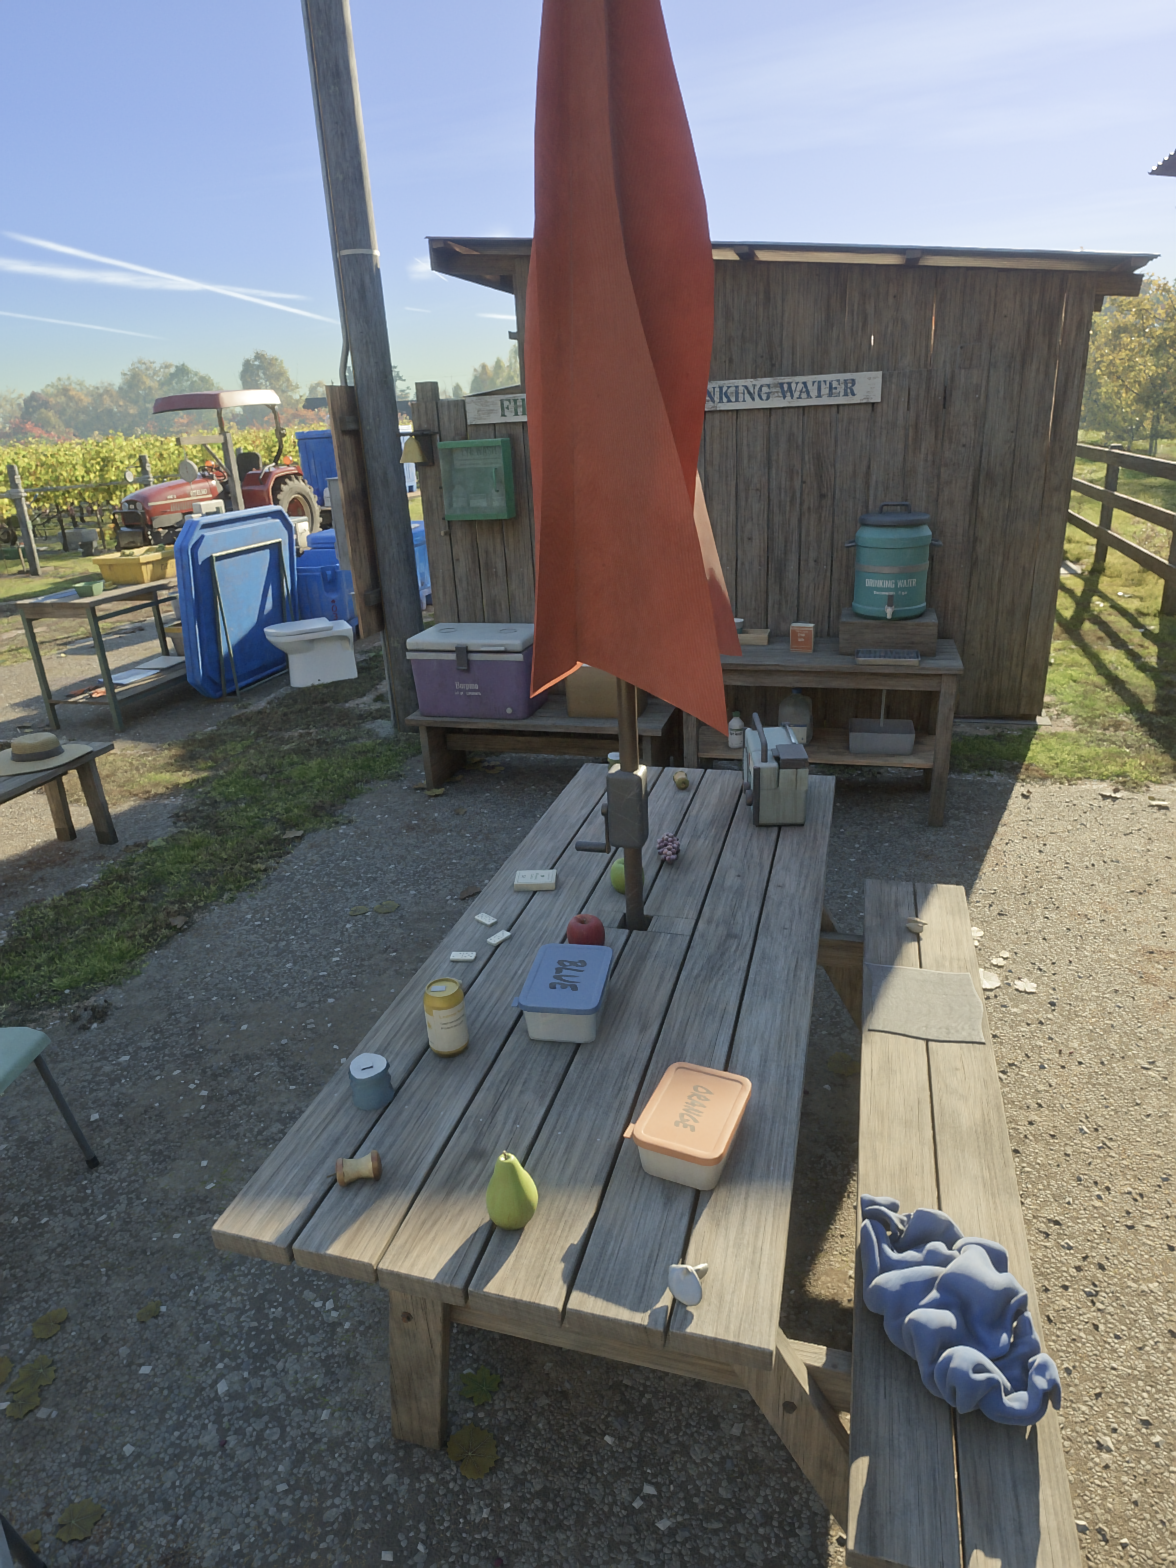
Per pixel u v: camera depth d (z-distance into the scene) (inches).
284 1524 60.80
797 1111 53.78
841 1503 55.13
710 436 162.60
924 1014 81.81
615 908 77.36
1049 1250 77.65
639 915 74.28
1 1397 69.96
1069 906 130.24
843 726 175.21
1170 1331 69.98
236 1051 109.42
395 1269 44.99
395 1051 61.02
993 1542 43.17
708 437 162.76
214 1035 112.59
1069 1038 103.43
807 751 163.43
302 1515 61.28
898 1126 69.28
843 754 161.07
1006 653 201.48
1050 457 185.27
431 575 187.39
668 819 93.82
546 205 54.48
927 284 180.07
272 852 160.87
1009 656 201.53
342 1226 47.62
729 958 69.34
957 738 197.25
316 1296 77.41
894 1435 48.18
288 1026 113.60
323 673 268.53
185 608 239.72
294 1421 67.40
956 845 150.14
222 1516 61.41
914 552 148.53
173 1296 77.99
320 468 639.74
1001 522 192.19
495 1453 64.41
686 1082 52.72
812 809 94.24
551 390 58.08
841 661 152.90
